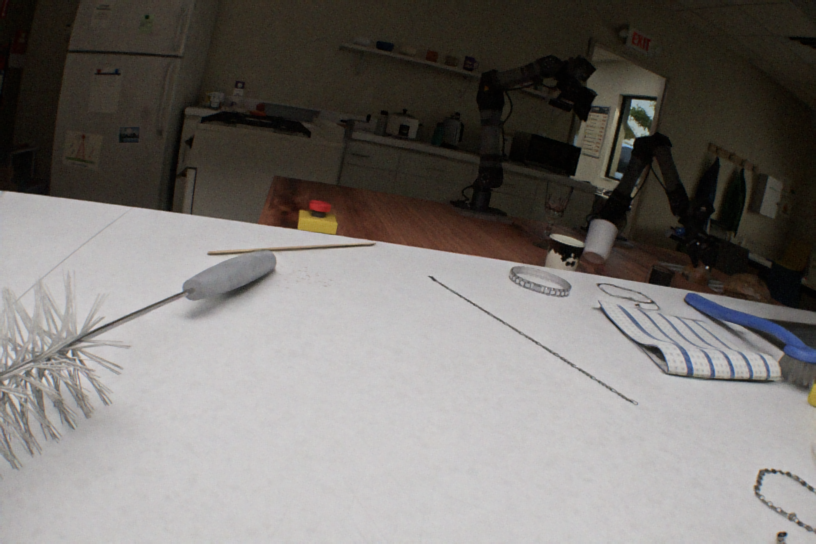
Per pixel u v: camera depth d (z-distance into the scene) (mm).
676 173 1544
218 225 441
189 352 223
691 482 198
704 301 519
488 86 1541
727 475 205
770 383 343
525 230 1569
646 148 1600
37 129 2917
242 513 138
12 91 2644
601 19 3721
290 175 1896
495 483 183
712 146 4382
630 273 1305
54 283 243
